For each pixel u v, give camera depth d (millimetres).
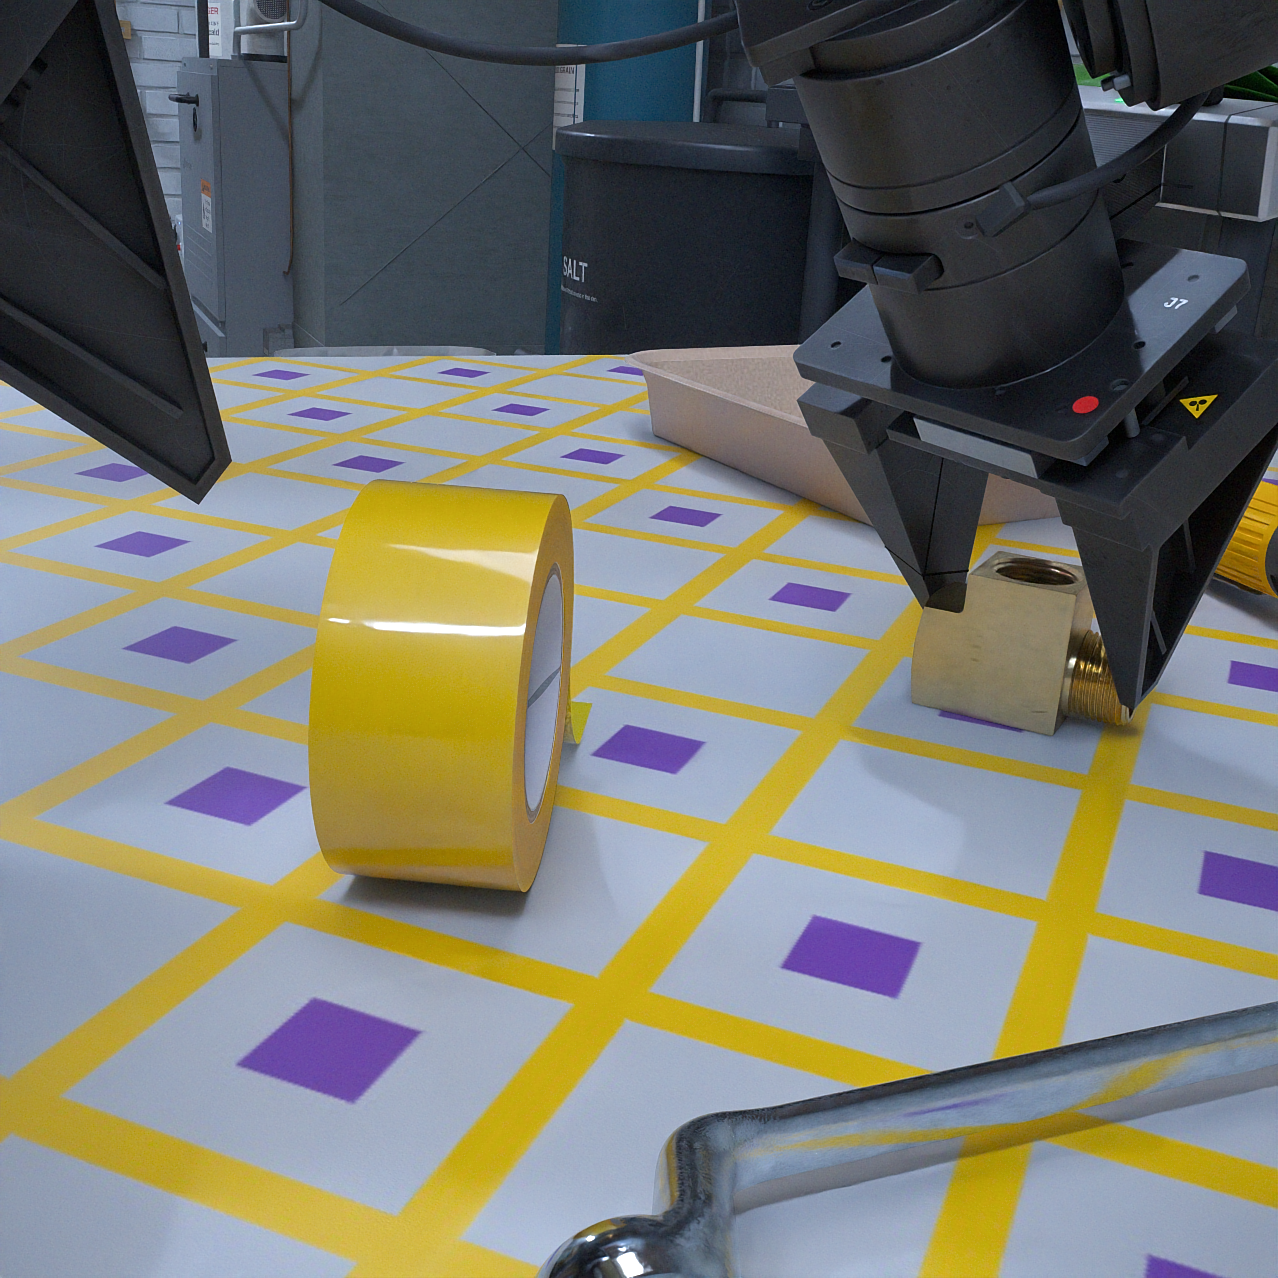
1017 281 370
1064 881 371
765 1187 261
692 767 421
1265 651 543
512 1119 274
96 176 277
